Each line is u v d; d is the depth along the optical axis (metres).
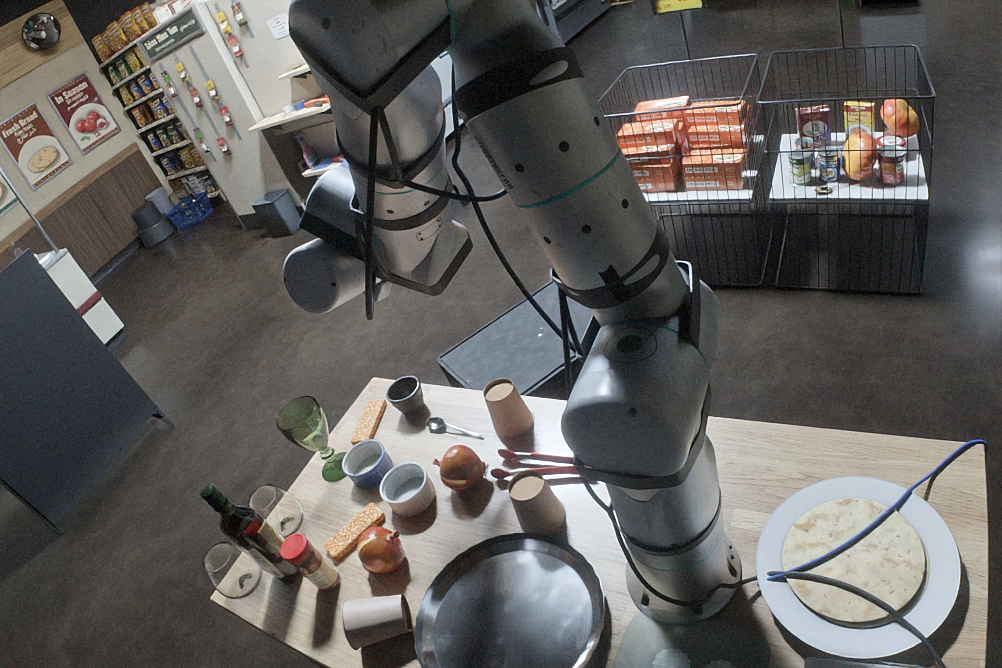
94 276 5.888
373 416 1.251
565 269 0.529
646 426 0.495
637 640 0.749
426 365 2.733
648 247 0.513
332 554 1.005
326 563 0.946
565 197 0.475
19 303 2.454
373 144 0.435
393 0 0.378
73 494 2.741
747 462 0.896
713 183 2.243
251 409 2.942
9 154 4.889
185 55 3.906
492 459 1.077
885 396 1.803
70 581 2.394
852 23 4.596
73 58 5.289
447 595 0.891
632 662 0.728
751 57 4.523
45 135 5.189
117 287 5.447
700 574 0.696
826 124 2.195
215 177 4.802
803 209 2.709
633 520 0.635
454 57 0.455
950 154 2.672
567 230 0.494
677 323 0.554
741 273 2.505
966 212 2.310
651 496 0.583
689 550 0.653
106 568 2.386
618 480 0.561
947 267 2.114
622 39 6.050
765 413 1.931
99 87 5.615
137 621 2.094
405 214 0.635
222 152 4.527
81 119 5.502
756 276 2.459
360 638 0.824
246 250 4.744
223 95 4.055
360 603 0.848
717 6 6.167
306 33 0.396
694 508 0.610
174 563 2.281
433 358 2.755
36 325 2.539
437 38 0.413
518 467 1.043
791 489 0.835
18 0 4.616
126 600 2.199
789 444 0.893
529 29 0.432
